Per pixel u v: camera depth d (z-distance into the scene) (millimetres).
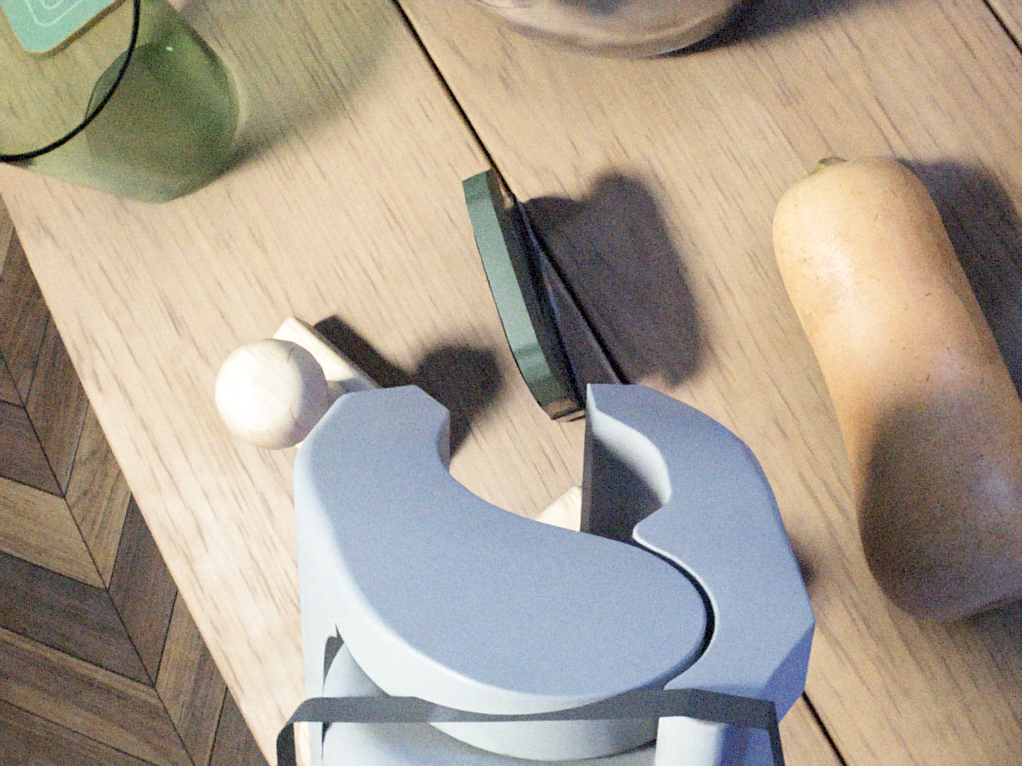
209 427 475
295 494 237
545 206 458
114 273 492
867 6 441
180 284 485
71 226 500
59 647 1306
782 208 405
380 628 196
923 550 363
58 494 1327
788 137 442
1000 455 364
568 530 221
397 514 223
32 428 1343
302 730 380
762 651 192
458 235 463
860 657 415
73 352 492
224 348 478
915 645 412
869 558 383
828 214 390
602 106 458
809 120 441
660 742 185
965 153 428
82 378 490
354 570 208
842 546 421
